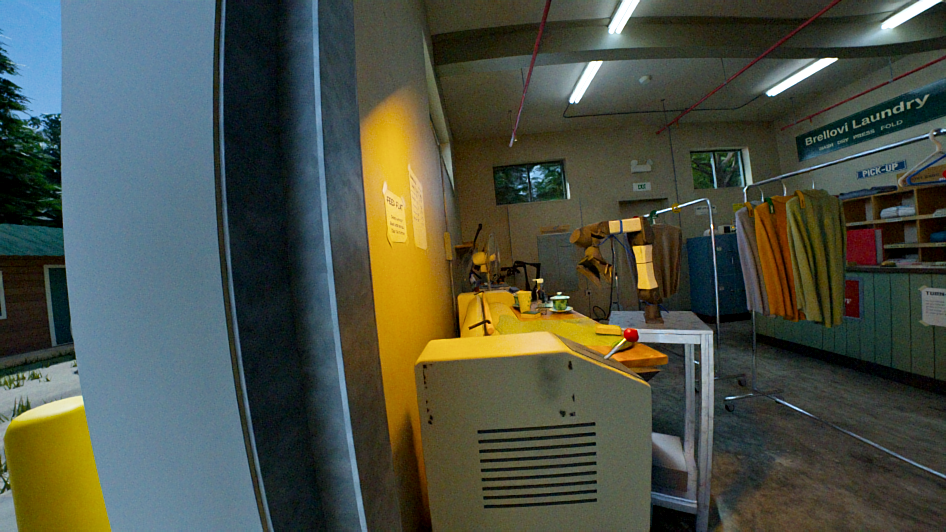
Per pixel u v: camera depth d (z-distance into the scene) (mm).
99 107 228
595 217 4284
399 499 579
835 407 1535
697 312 4061
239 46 239
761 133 4026
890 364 1693
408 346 781
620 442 523
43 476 338
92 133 229
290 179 297
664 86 3141
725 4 1925
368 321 277
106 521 385
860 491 977
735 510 1030
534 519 540
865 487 990
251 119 255
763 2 1873
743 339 3026
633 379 519
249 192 250
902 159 2556
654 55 2210
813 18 1609
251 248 249
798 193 1250
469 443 546
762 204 1439
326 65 225
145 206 225
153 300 227
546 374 530
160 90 221
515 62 2274
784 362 2286
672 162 4164
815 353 2243
